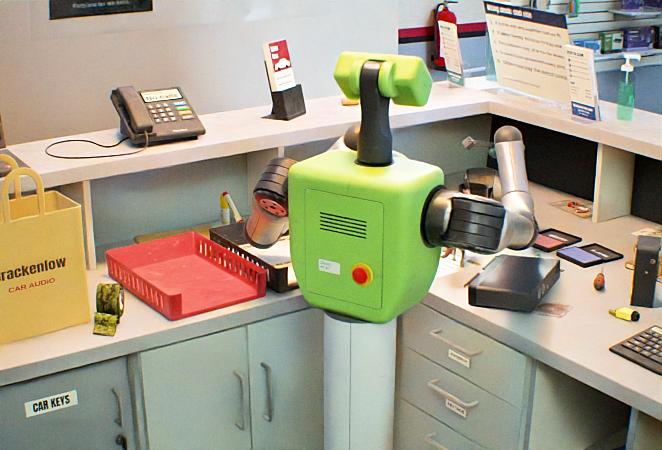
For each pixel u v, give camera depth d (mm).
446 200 1933
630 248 2645
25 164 2368
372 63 1965
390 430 2145
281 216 2220
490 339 2227
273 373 2389
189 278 2462
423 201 1935
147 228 2774
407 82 1941
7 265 2067
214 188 2862
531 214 2244
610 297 2329
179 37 5704
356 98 2057
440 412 2428
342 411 2095
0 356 2048
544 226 2825
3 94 5331
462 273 2491
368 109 1972
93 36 5473
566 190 3141
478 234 1891
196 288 2401
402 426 2574
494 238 1908
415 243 1938
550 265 2376
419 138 3237
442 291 2383
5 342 2105
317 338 2437
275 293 2381
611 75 7609
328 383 2106
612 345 2081
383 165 2005
